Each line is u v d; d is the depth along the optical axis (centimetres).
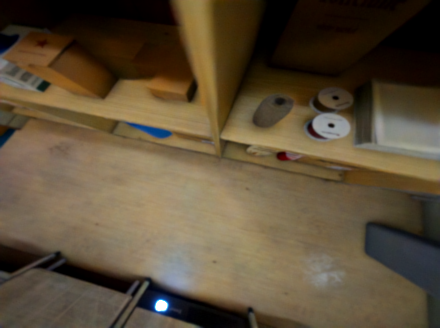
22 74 27.0
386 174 44.0
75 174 70.7
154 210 65.0
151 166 71.3
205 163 71.3
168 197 66.6
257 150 52.3
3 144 76.3
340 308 53.5
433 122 21.4
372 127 21.4
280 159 60.0
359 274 56.5
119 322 40.6
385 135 20.9
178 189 67.7
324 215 63.2
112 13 38.0
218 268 57.9
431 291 39.7
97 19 37.7
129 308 44.8
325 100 23.8
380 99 22.8
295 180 68.0
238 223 62.8
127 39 35.2
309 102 26.5
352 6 17.3
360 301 54.0
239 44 11.8
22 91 30.9
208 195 66.6
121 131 66.8
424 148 20.2
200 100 29.4
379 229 56.5
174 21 36.4
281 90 27.5
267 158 61.6
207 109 12.7
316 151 23.6
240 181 68.3
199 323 46.1
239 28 9.7
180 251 59.9
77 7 38.4
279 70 29.0
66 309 40.7
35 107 39.3
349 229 61.4
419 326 51.6
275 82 28.1
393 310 53.0
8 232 63.3
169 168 70.8
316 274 56.8
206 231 62.1
